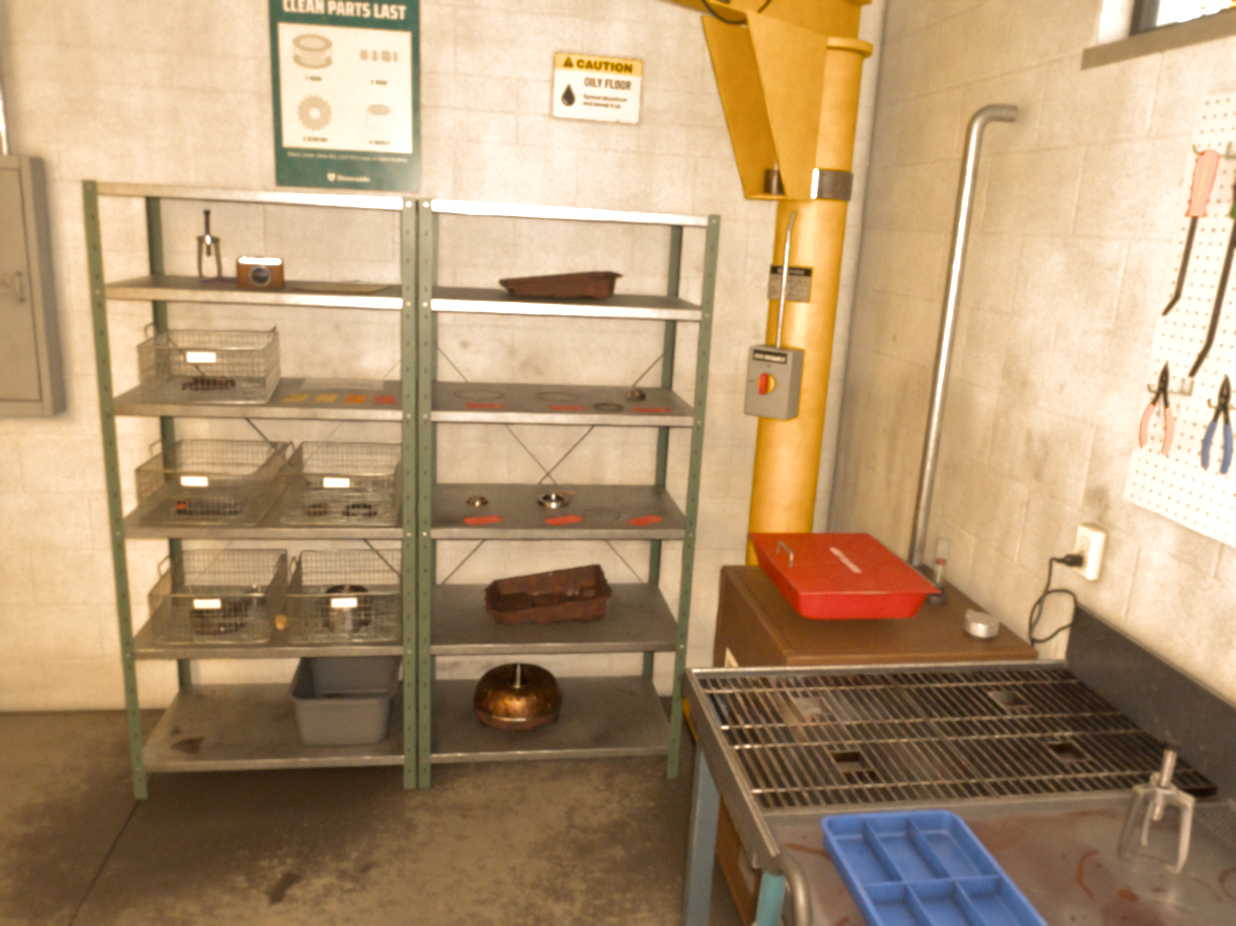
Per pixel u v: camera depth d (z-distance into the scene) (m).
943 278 2.763
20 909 2.409
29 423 3.086
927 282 2.860
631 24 3.056
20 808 2.806
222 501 2.729
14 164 2.800
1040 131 2.295
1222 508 1.692
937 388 2.513
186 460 3.194
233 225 3.028
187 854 2.654
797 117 2.714
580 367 3.319
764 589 2.487
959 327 2.669
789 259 2.957
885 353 3.148
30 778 2.953
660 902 2.575
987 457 2.517
